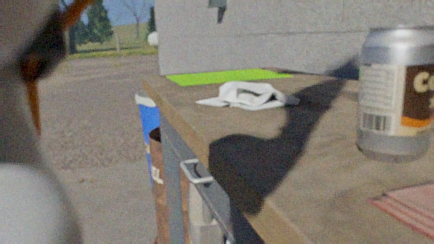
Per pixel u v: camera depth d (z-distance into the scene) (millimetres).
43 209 110
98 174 2748
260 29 1642
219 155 394
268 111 587
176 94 795
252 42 1748
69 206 119
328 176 320
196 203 1150
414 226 229
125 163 2960
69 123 4515
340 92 717
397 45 311
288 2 1372
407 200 254
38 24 78
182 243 1277
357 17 1015
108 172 2779
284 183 310
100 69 12060
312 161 358
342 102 632
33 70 152
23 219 103
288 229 249
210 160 434
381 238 223
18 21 70
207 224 1100
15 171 119
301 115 549
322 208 264
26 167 123
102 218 2076
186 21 3028
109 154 3246
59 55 103
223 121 535
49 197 116
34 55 96
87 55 19039
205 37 2530
